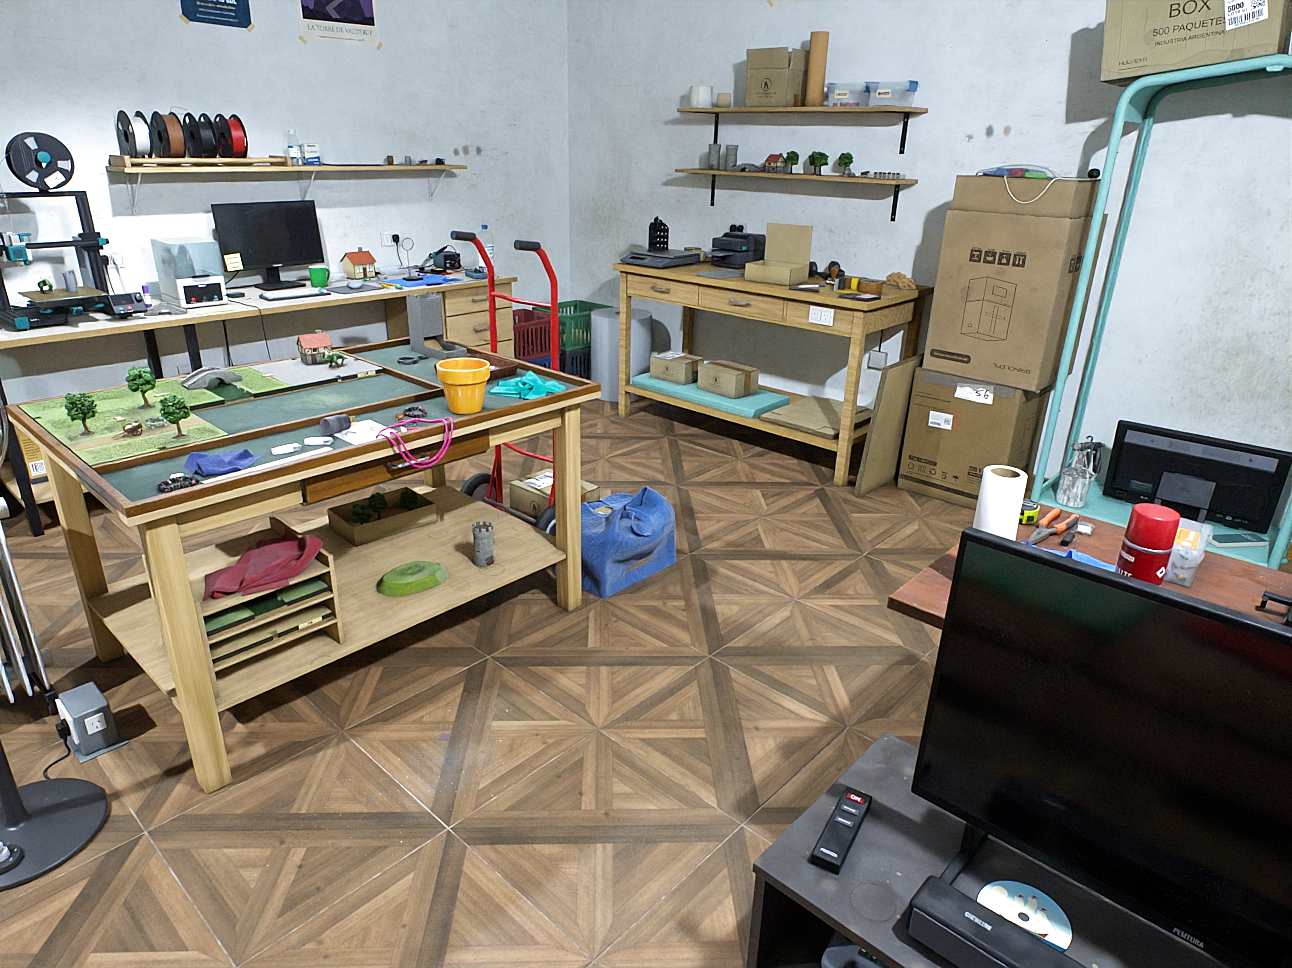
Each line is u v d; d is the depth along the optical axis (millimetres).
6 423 1498
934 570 1526
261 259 3916
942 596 1438
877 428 3563
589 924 1665
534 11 4818
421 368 2692
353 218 4361
